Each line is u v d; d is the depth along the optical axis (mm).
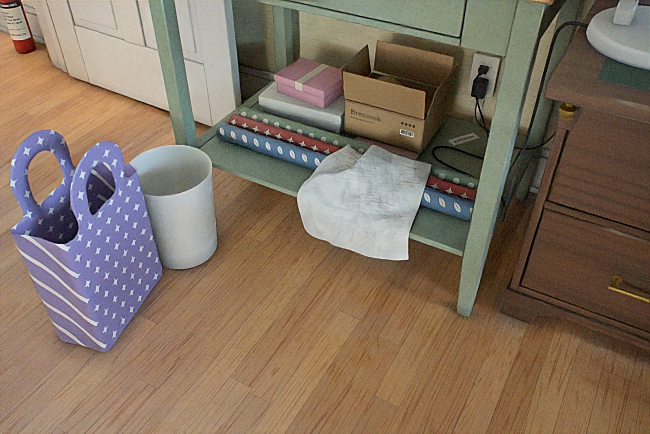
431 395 1240
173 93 1448
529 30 944
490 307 1418
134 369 1288
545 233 1220
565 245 1213
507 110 1042
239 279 1487
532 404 1224
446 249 1307
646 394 1241
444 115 1706
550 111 1512
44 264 1167
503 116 1052
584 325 1301
